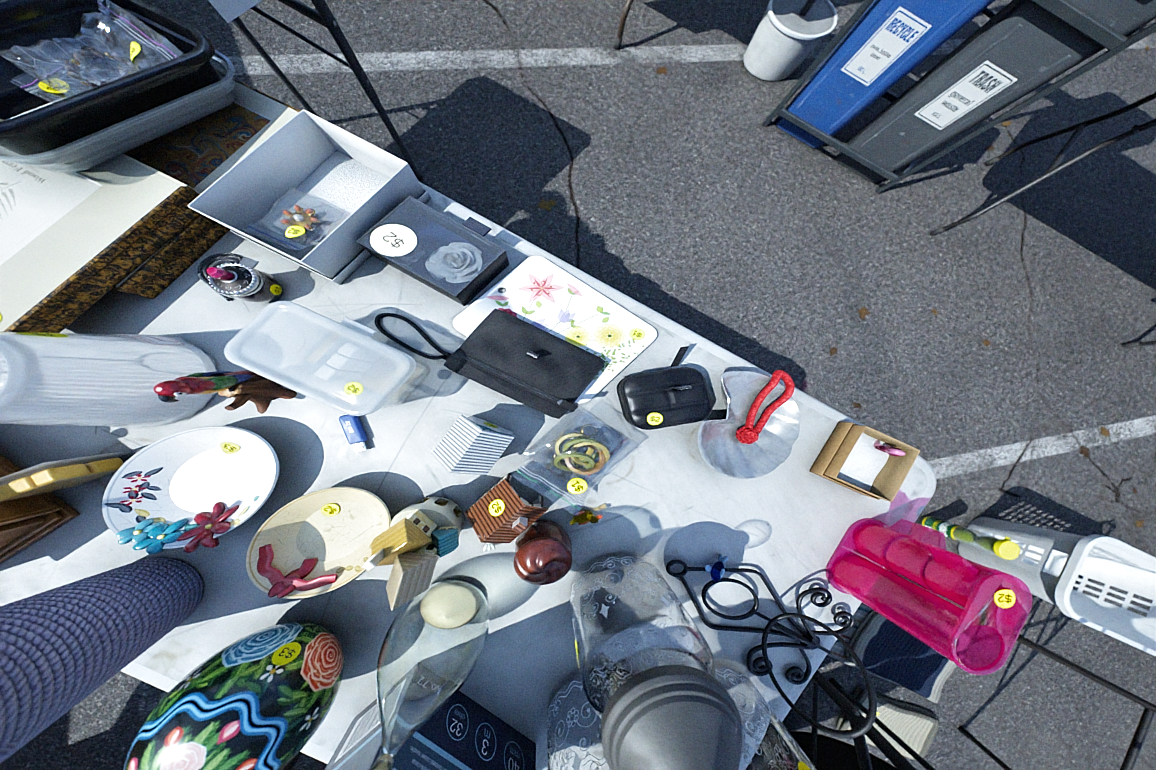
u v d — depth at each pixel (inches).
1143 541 49.14
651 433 13.30
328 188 12.52
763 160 48.75
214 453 11.33
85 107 8.99
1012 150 49.90
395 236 11.58
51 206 10.11
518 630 12.06
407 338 12.66
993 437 48.21
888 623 42.46
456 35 45.58
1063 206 53.82
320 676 9.31
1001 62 33.49
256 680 8.49
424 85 44.38
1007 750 43.75
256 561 10.56
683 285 45.45
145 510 10.65
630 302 13.75
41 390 8.14
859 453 13.75
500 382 11.99
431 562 9.06
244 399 10.79
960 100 37.43
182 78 10.30
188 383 9.11
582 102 46.59
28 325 9.85
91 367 8.91
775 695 12.79
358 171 12.81
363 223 11.49
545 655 12.07
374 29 44.42
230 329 12.04
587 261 44.34
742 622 12.93
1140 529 49.29
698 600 12.84
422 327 12.76
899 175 47.55
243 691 8.25
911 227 50.32
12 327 9.62
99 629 8.35
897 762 20.78
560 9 47.68
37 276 9.83
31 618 7.79
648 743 6.53
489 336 12.15
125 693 34.37
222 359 11.91
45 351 8.33
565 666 12.10
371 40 44.22
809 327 46.84
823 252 48.28
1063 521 48.05
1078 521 48.31
